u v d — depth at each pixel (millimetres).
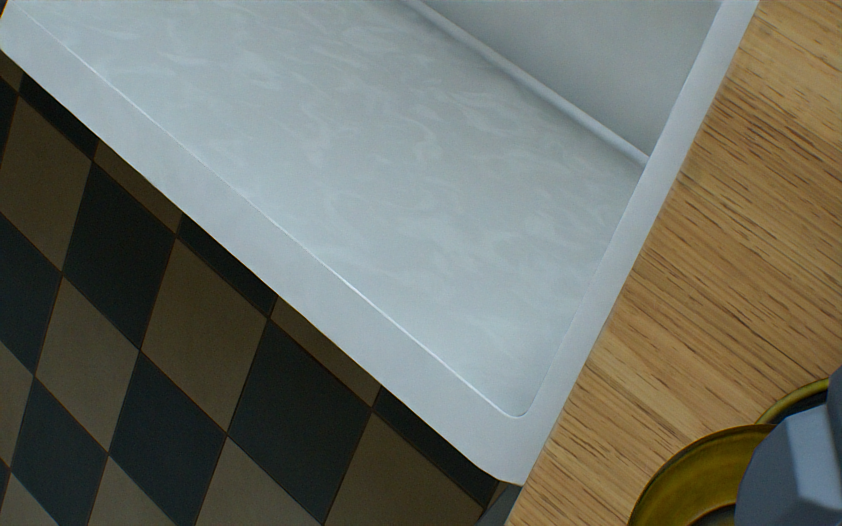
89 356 2239
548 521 592
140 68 772
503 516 848
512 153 846
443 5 979
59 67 768
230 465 2072
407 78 886
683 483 451
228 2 890
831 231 496
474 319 674
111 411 2226
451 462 1812
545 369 659
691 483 448
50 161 2226
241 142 741
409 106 851
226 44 836
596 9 906
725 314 527
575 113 926
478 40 966
